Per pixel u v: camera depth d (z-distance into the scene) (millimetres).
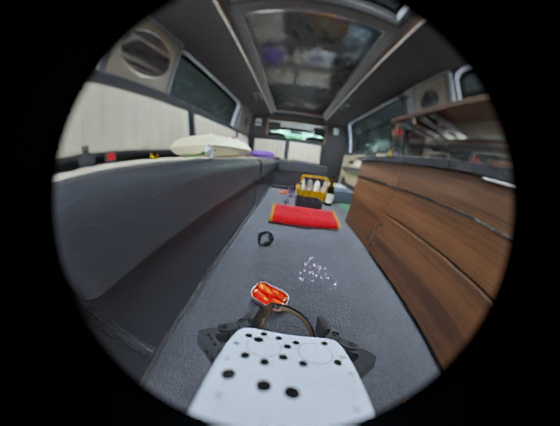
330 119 1594
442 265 182
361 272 433
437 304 155
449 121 287
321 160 1996
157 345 105
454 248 167
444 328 104
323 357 53
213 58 510
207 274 322
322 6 195
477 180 119
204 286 307
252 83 882
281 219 748
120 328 58
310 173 1515
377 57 403
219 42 383
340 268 456
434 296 173
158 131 428
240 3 182
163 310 146
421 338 148
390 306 276
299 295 338
